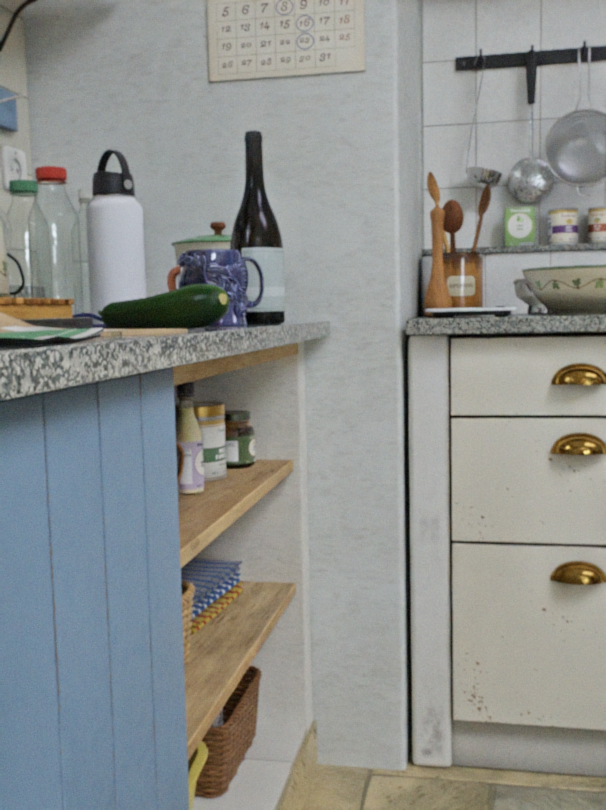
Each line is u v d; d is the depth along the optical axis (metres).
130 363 0.744
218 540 1.749
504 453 1.704
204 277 1.232
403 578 1.768
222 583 1.594
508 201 2.176
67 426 0.697
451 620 1.823
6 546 0.607
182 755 0.964
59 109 1.789
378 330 1.716
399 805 1.677
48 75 1.786
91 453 0.740
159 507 0.895
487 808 1.661
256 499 1.424
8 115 1.679
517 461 1.701
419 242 2.234
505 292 2.130
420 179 2.217
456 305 2.007
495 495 1.715
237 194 1.740
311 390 1.754
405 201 1.823
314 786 1.750
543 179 2.116
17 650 0.622
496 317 1.656
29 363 0.578
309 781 1.735
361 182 1.693
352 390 1.738
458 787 1.735
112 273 1.422
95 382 0.749
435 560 1.759
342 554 1.778
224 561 1.667
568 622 1.715
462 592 1.748
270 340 1.238
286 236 1.730
